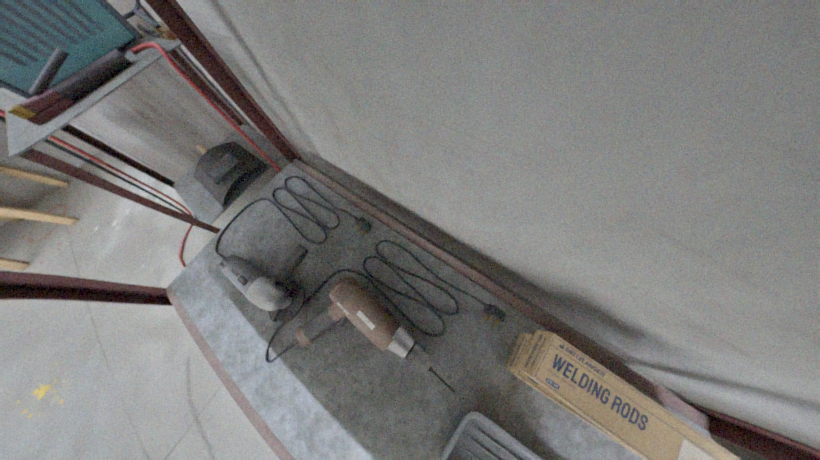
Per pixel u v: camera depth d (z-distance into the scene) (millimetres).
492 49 161
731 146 114
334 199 601
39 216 825
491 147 246
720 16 82
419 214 598
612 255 263
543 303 573
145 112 680
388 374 414
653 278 247
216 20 366
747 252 152
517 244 397
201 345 464
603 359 394
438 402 388
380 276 499
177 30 318
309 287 501
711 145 121
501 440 352
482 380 397
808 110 85
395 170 457
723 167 124
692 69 101
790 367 206
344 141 494
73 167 338
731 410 381
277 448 373
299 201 609
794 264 135
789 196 111
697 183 142
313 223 574
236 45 408
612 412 274
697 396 432
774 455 252
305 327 427
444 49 183
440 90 223
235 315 485
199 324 481
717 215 148
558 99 162
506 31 145
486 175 293
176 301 515
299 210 596
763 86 89
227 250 561
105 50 387
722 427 310
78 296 355
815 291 138
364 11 194
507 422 365
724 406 386
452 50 180
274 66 391
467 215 426
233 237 577
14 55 315
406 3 167
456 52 179
